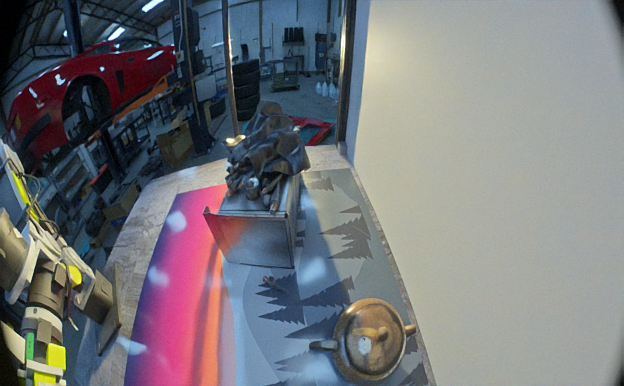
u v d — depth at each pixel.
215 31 4.791
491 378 0.060
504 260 0.081
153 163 2.125
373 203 0.399
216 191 0.415
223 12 0.232
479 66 0.084
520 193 0.065
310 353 0.203
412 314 0.235
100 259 0.682
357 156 0.472
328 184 0.449
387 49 0.241
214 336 0.193
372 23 0.261
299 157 0.285
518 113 0.055
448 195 0.168
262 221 0.220
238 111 2.855
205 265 0.274
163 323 0.172
